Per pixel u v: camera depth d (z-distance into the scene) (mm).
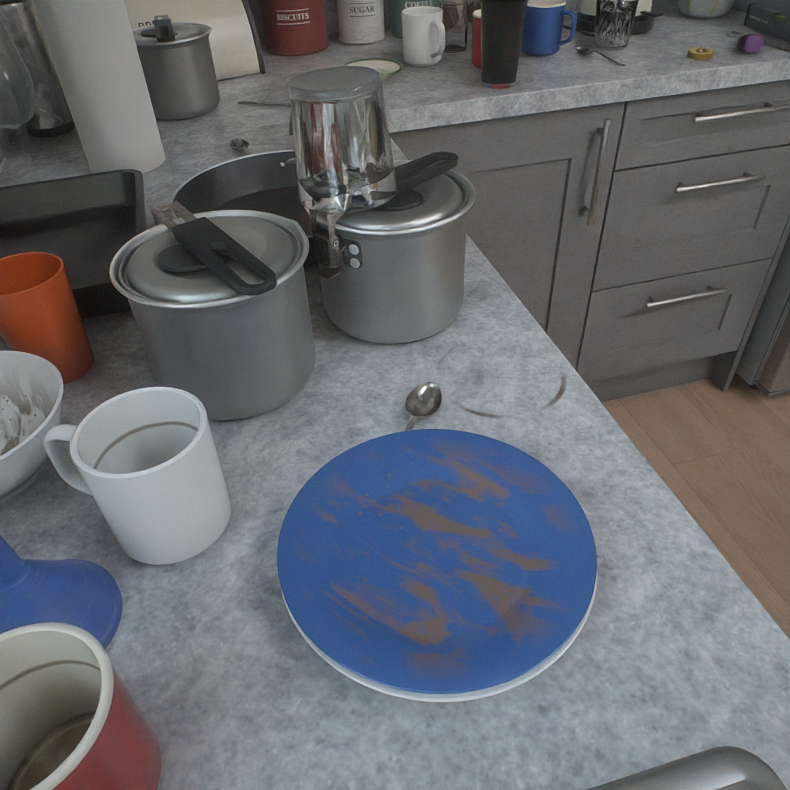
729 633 388
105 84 877
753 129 1382
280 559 410
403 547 431
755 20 1450
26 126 1092
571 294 1532
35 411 531
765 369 1804
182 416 446
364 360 602
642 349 1714
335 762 343
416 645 374
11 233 823
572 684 369
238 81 1305
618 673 373
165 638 400
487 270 715
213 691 374
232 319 474
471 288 688
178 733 357
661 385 1924
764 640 384
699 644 384
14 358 525
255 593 421
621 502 466
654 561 428
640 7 1436
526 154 1278
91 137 921
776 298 1716
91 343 639
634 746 343
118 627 406
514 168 1298
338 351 614
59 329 558
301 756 346
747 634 387
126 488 382
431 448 485
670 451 1747
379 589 408
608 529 448
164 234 532
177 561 433
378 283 565
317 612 386
